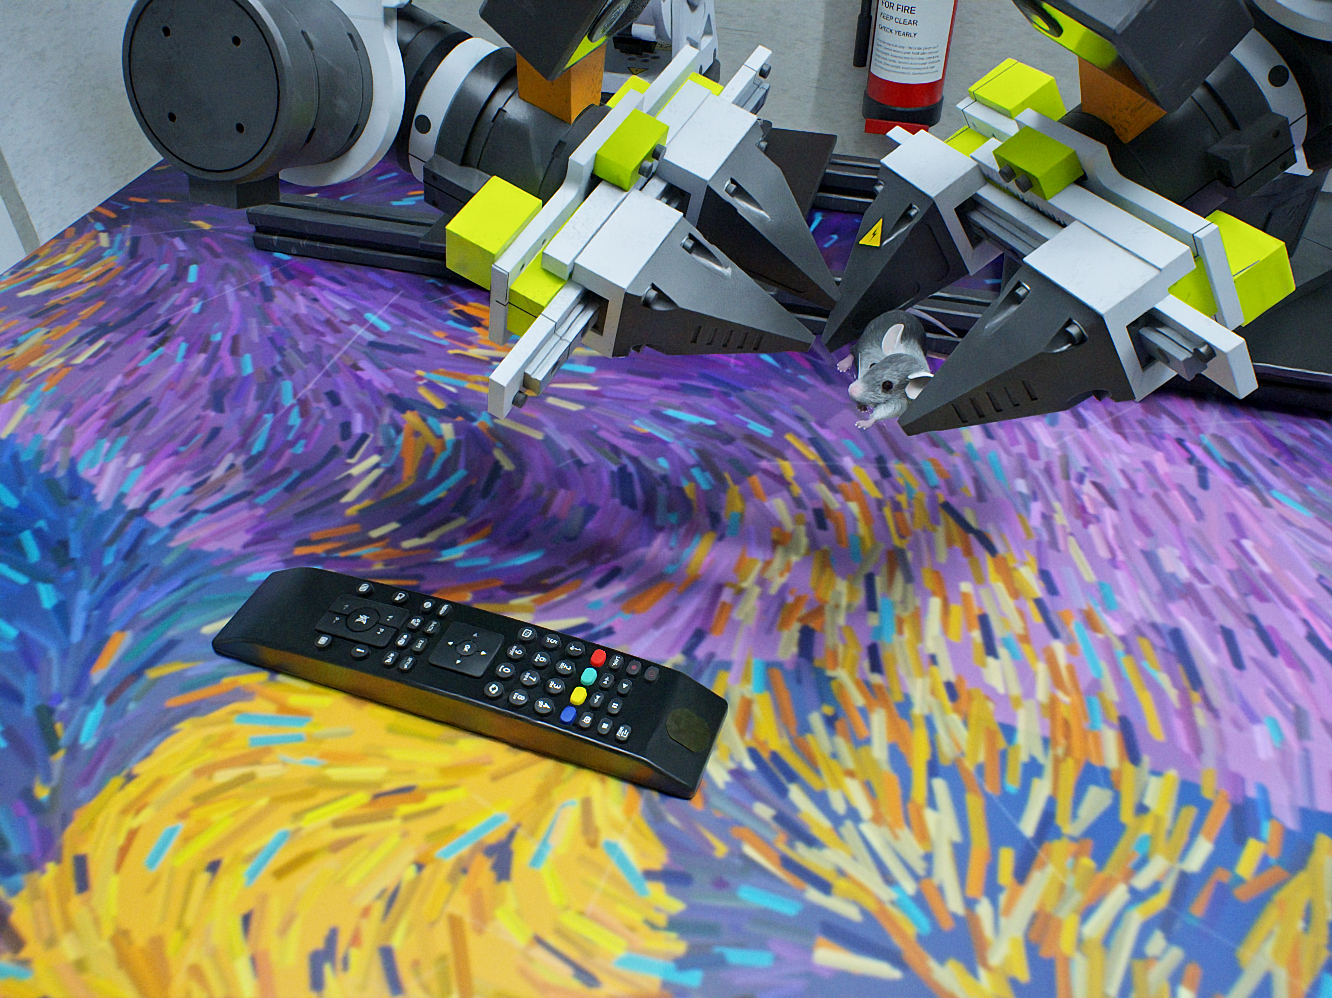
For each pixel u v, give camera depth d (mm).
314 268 741
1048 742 459
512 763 450
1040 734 462
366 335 682
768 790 441
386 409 626
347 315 698
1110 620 509
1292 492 575
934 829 428
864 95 1638
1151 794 440
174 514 561
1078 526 556
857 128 1772
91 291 719
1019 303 361
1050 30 342
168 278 731
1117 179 357
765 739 459
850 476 584
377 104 376
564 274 377
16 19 1329
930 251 417
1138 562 537
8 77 1333
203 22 331
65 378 648
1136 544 546
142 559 537
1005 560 538
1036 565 535
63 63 1409
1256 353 605
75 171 1460
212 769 448
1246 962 390
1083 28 312
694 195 412
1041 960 390
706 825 429
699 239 396
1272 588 524
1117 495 573
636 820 431
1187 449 601
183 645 497
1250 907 405
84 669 486
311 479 581
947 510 564
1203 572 532
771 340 403
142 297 714
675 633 502
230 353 667
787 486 578
